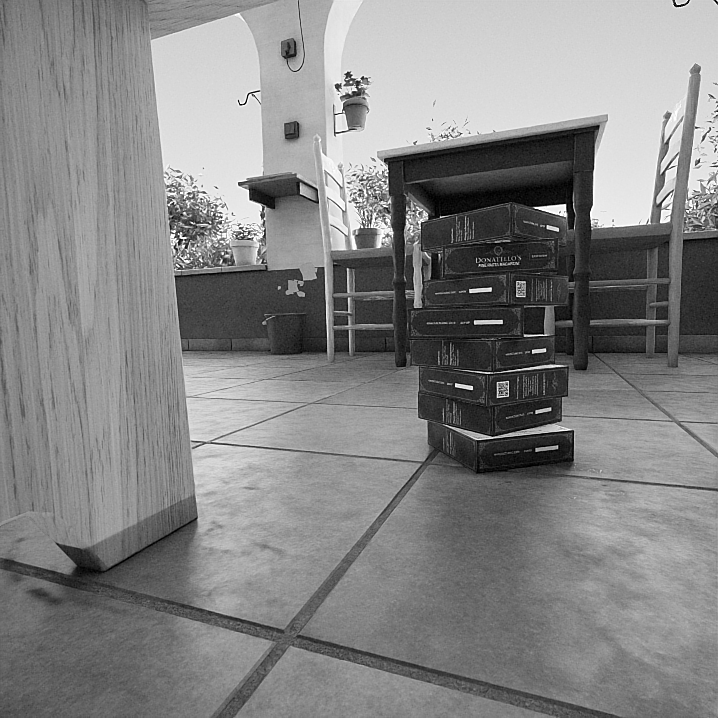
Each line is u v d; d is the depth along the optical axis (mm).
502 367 522
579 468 524
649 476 493
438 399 596
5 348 264
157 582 313
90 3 311
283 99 2545
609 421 750
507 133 1427
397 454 594
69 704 213
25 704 214
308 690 218
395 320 1643
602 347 2075
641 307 2013
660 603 278
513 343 533
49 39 285
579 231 1410
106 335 324
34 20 277
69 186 298
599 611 271
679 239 1426
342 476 515
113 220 329
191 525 399
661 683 218
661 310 1987
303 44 2419
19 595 301
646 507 415
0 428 262
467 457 532
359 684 221
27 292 275
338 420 802
